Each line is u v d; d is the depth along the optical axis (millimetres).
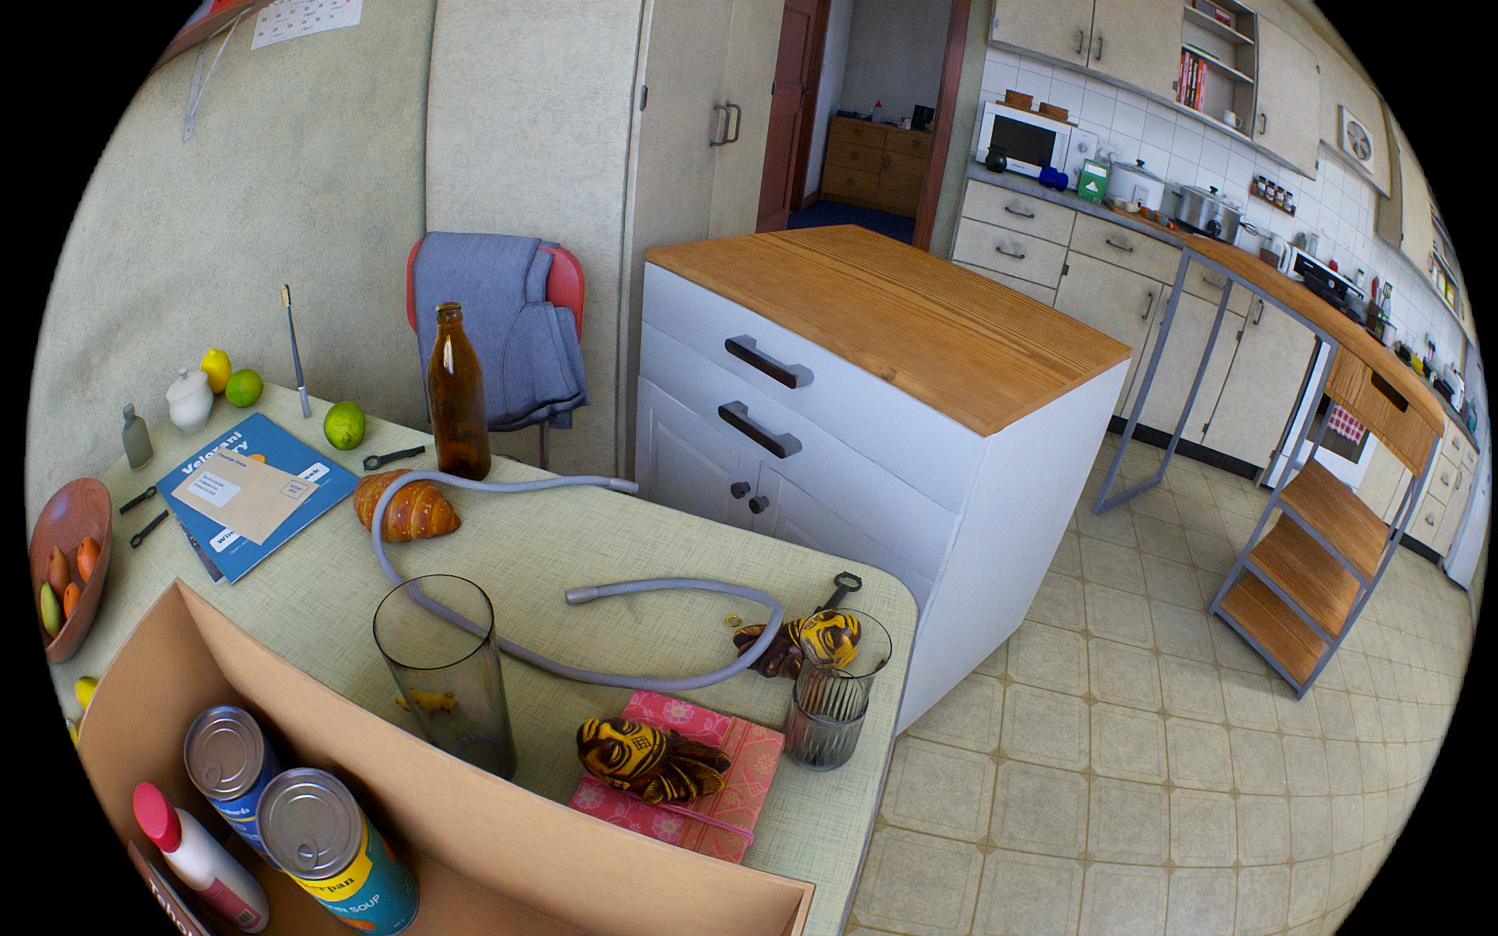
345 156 1069
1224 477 2488
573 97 1148
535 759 462
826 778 481
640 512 712
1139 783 1273
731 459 1293
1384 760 1167
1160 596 1818
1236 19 1779
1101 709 1458
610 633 575
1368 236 2025
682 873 245
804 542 1211
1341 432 2055
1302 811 1119
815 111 4531
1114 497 2186
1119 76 2044
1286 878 954
